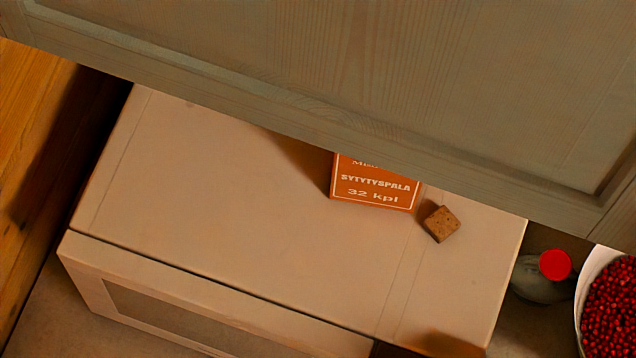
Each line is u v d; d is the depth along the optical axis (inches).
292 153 50.39
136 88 51.25
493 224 49.52
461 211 49.68
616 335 56.33
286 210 49.50
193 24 33.36
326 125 36.38
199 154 50.26
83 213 49.22
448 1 27.48
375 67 31.80
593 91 28.86
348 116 35.66
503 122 32.06
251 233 49.11
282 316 48.00
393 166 37.44
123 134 50.49
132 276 48.42
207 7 32.10
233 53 34.16
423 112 33.25
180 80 37.24
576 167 33.20
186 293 48.23
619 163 32.44
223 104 37.77
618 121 30.09
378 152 36.85
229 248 48.86
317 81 33.87
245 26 32.33
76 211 49.26
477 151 34.92
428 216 48.93
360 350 47.60
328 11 29.93
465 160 35.33
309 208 49.55
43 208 56.64
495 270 48.83
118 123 50.67
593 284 57.16
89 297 54.56
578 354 58.13
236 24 32.41
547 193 35.21
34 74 49.24
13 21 37.68
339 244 49.04
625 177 32.54
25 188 52.96
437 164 36.08
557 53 27.85
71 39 37.35
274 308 48.10
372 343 47.73
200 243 48.90
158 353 57.61
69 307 58.28
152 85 38.43
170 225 49.14
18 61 47.05
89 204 49.36
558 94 29.61
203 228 49.13
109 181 49.75
